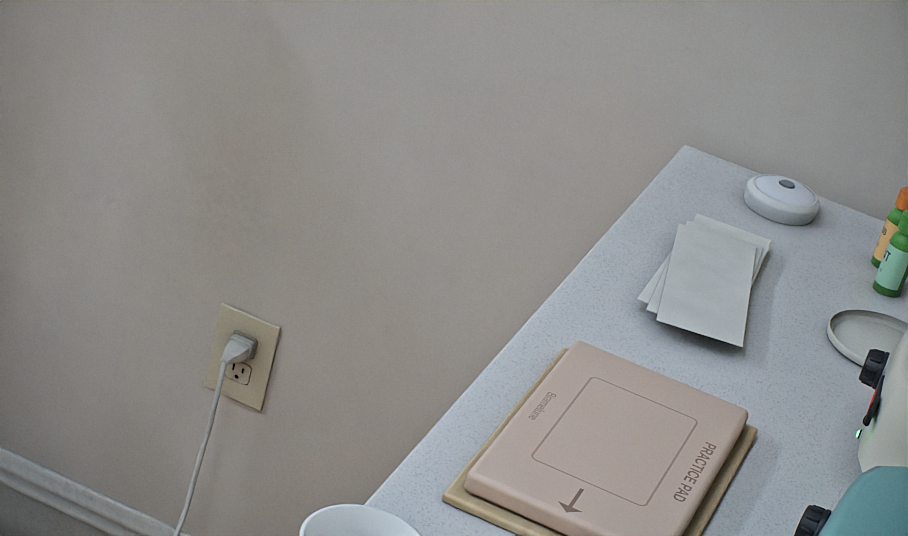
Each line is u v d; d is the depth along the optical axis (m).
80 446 2.524
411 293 2.246
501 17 2.077
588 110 2.077
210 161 2.286
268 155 2.252
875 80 1.946
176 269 2.362
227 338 2.364
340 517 1.178
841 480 1.511
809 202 1.914
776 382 1.624
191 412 2.433
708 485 1.419
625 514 1.353
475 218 2.178
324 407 2.352
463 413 1.467
